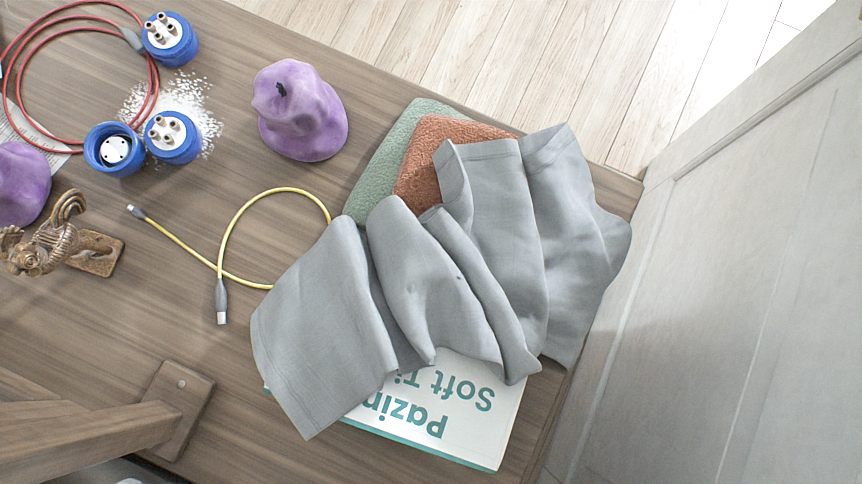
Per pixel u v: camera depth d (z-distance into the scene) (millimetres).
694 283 976
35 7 732
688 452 779
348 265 575
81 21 729
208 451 644
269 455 644
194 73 717
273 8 1668
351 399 581
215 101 711
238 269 677
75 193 610
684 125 1607
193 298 672
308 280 599
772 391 646
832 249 639
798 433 578
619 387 1135
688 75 1631
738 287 821
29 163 659
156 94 709
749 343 735
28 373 659
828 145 746
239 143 702
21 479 392
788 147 838
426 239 575
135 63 719
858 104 701
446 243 580
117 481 615
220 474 641
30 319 669
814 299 636
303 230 685
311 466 642
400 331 590
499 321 561
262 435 647
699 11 1663
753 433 671
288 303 599
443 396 584
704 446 745
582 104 1618
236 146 702
